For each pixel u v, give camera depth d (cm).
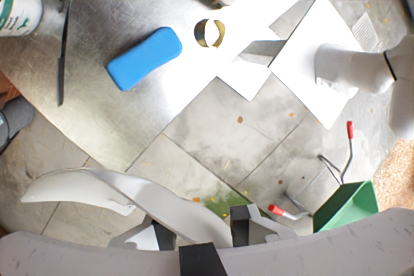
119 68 35.7
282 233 8.6
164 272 5.9
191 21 39.6
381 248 5.1
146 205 9.5
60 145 121.8
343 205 125.0
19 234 6.7
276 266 5.8
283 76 60.9
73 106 39.7
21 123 94.1
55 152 122.3
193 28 40.2
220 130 145.7
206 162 151.9
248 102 143.1
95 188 15.6
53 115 38.9
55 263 5.6
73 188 14.3
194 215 12.7
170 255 6.8
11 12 18.8
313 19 56.1
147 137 46.3
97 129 42.9
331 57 55.1
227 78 132.6
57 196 13.6
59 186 12.9
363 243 5.7
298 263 5.7
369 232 6.1
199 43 41.2
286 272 5.5
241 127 148.6
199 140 144.7
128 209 21.3
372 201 143.8
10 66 31.4
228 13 40.5
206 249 6.9
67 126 40.7
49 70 35.3
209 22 40.5
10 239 6.0
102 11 34.3
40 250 6.0
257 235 9.9
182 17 38.9
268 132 155.2
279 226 9.2
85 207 142.0
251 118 147.9
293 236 8.2
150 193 11.5
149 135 46.3
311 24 56.6
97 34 35.8
